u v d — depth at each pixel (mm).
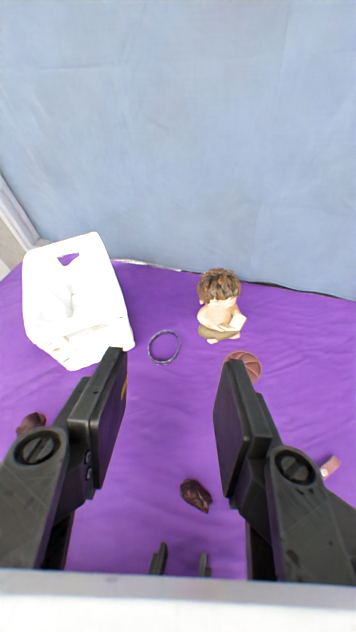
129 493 373
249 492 64
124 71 373
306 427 406
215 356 496
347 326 511
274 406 430
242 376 87
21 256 1331
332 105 332
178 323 552
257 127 377
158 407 445
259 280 604
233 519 345
